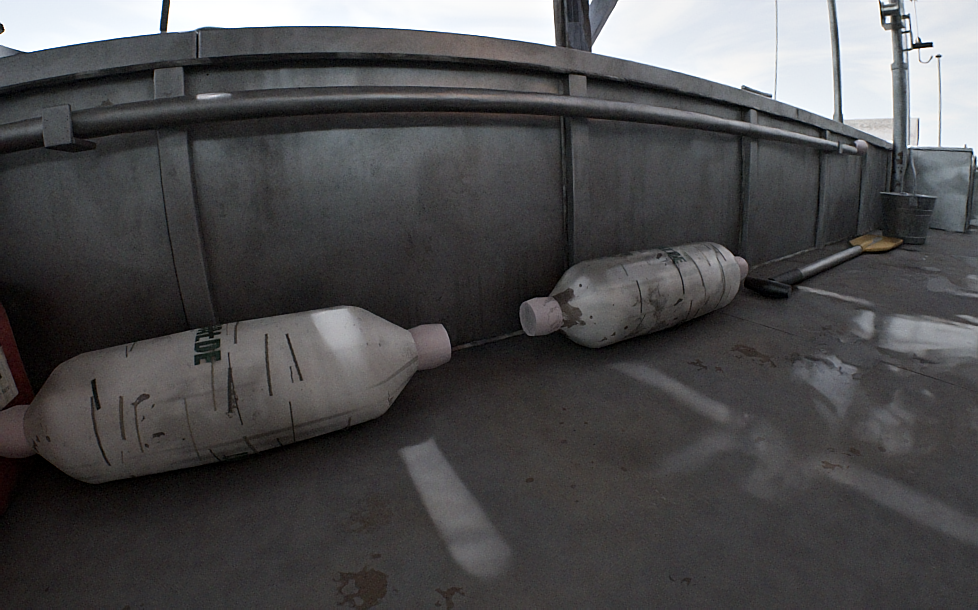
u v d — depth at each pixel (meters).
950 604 0.127
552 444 0.363
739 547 0.221
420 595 0.210
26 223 0.298
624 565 0.225
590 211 0.664
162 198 0.377
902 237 1.193
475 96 0.468
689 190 0.781
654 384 0.457
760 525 0.235
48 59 0.267
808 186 1.077
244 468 0.322
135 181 0.358
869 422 0.317
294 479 0.314
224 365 0.297
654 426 0.376
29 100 0.276
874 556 0.181
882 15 1.278
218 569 0.211
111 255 0.356
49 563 0.172
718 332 0.588
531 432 0.384
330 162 0.463
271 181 0.434
